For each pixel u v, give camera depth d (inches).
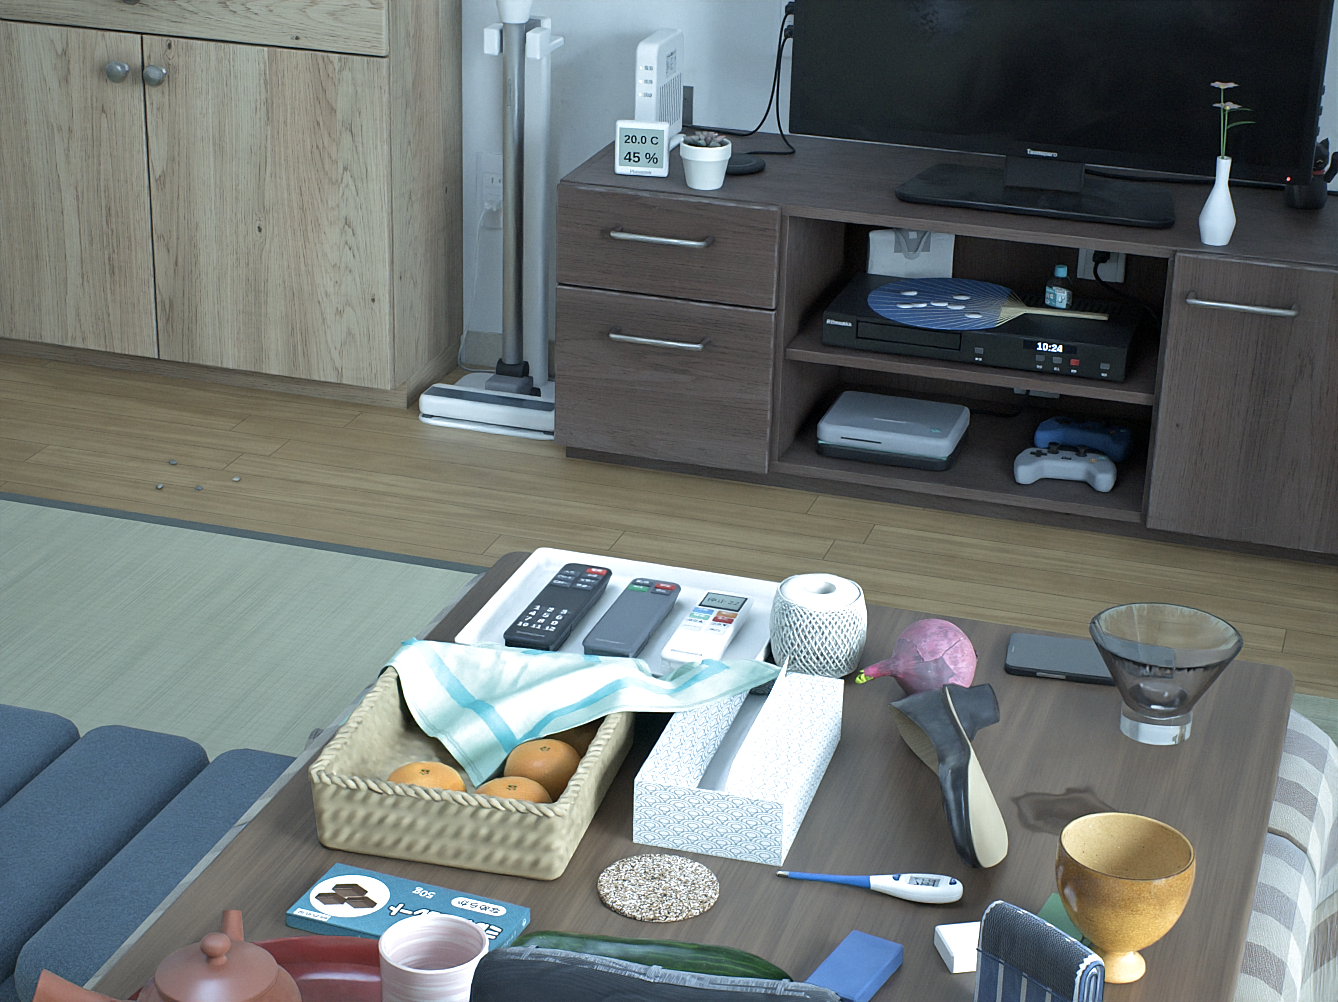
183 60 149.54
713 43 151.67
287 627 127.06
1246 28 132.71
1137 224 135.32
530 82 152.54
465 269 162.14
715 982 57.87
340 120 147.84
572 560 94.04
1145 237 133.90
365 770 78.44
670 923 71.99
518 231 152.21
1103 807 78.83
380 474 146.29
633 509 142.43
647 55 144.45
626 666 80.71
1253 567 137.18
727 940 71.24
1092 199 138.65
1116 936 68.22
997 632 90.44
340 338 153.11
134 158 152.93
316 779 74.09
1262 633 129.43
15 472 145.11
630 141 141.78
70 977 91.56
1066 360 137.82
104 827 100.51
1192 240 133.61
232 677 121.77
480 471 147.12
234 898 72.65
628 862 74.65
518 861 73.68
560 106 156.12
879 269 149.24
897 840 76.63
